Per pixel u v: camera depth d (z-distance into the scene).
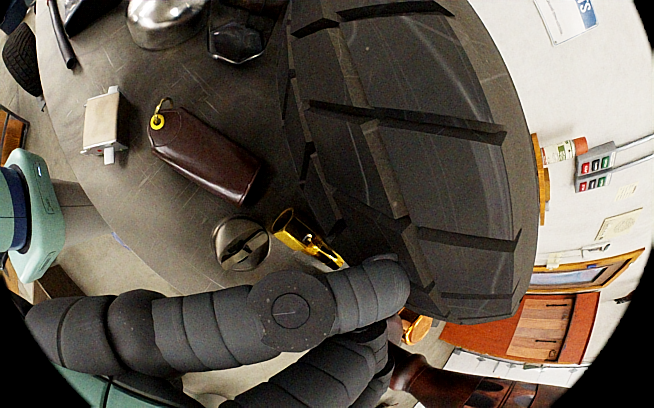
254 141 0.195
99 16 0.104
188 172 0.136
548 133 0.299
